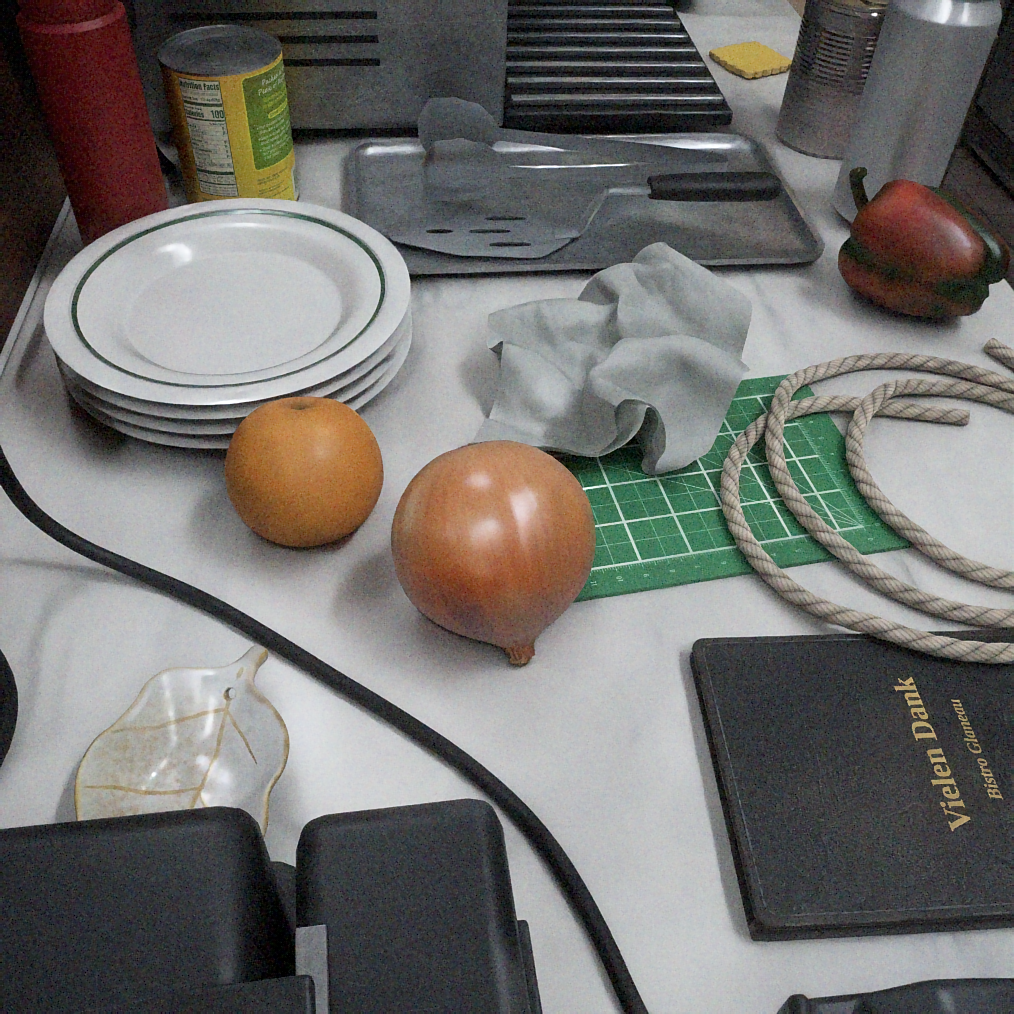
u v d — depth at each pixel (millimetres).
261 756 373
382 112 723
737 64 851
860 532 479
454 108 696
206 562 457
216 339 517
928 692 407
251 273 561
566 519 386
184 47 612
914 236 563
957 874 352
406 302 522
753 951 344
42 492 484
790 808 368
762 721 395
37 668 414
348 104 716
